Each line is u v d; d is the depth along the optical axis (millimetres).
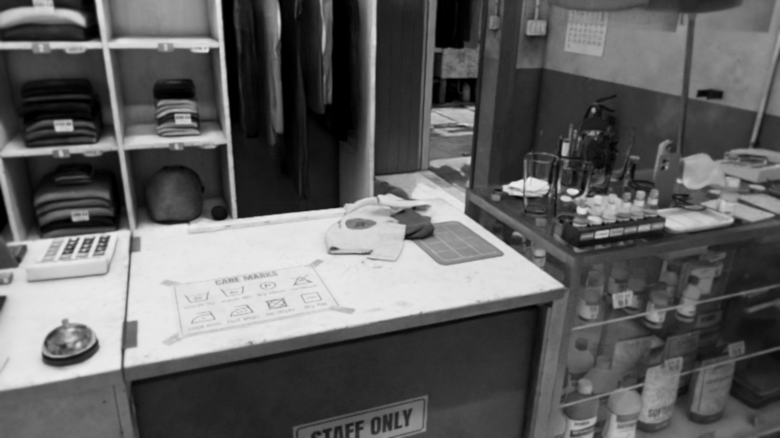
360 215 1516
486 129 3953
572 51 3040
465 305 1143
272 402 1125
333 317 1083
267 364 1090
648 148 2637
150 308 1096
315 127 2933
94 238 1347
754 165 1833
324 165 3023
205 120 2716
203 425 1086
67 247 1296
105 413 981
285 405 1139
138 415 1030
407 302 1143
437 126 6951
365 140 2592
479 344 1271
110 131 2469
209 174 2812
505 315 1269
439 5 5016
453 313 1136
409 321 1103
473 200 1649
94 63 2469
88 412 970
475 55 8266
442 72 8174
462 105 8335
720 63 2252
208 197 2849
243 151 2843
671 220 1459
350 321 1071
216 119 2733
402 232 1423
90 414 972
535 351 1365
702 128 2359
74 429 971
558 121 3219
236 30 2185
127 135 2411
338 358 1145
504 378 1337
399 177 4970
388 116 4839
